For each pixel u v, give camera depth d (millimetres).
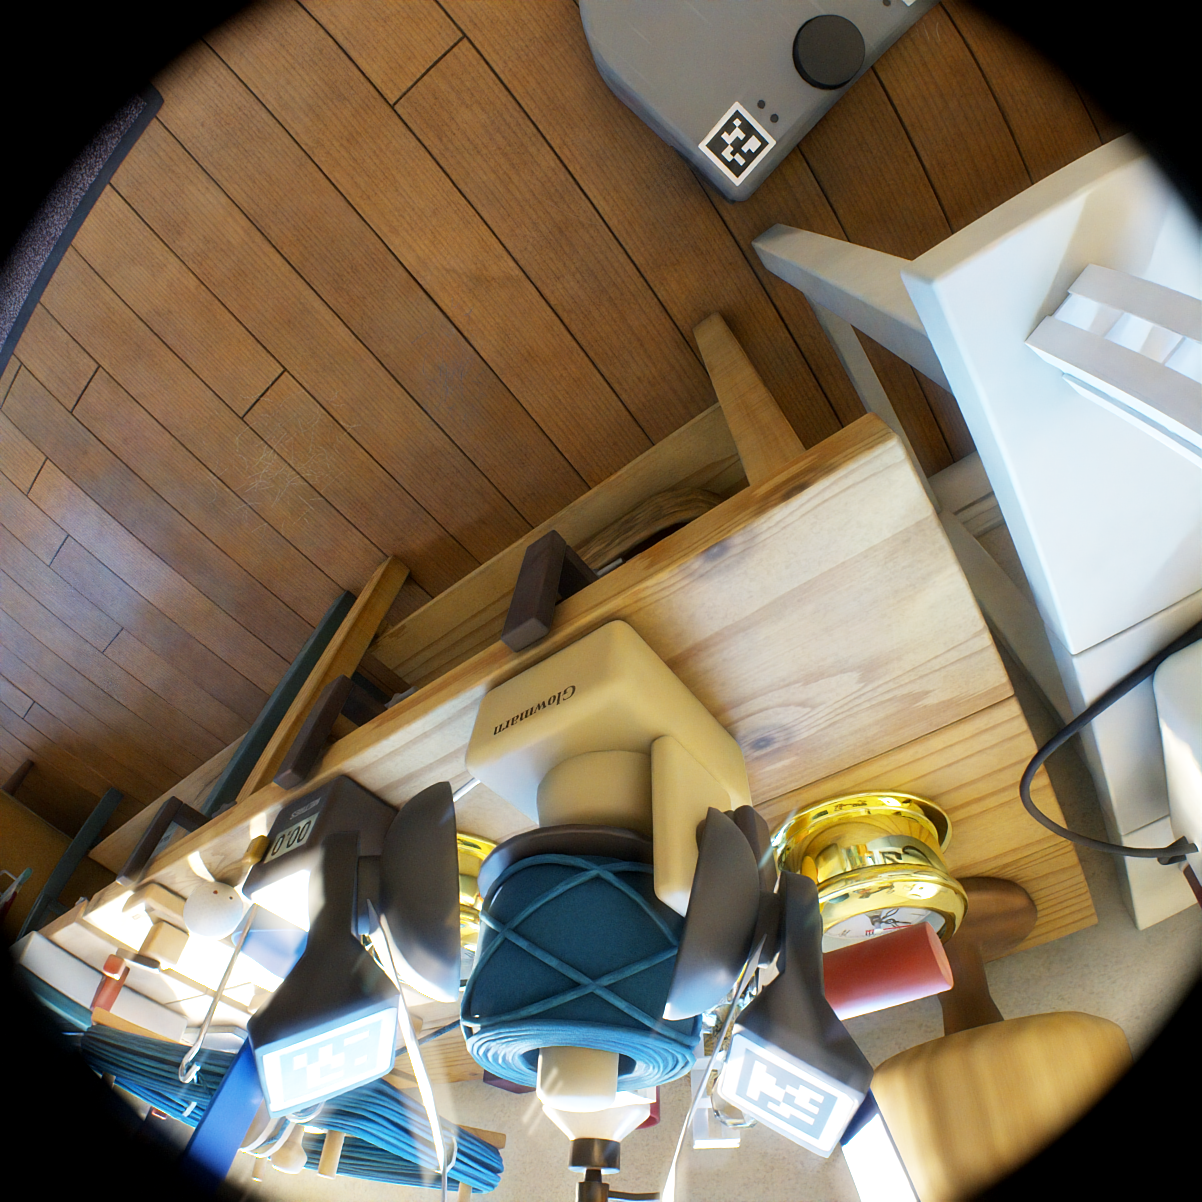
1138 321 146
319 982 76
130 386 926
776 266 699
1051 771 574
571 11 641
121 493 1045
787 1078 78
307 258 816
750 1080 83
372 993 76
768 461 431
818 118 588
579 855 219
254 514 1065
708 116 586
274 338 883
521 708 260
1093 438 194
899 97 678
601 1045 177
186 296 844
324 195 768
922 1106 298
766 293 834
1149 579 226
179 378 919
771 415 482
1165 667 233
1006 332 176
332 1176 321
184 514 1068
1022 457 199
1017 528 232
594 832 215
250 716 1383
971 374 185
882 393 732
